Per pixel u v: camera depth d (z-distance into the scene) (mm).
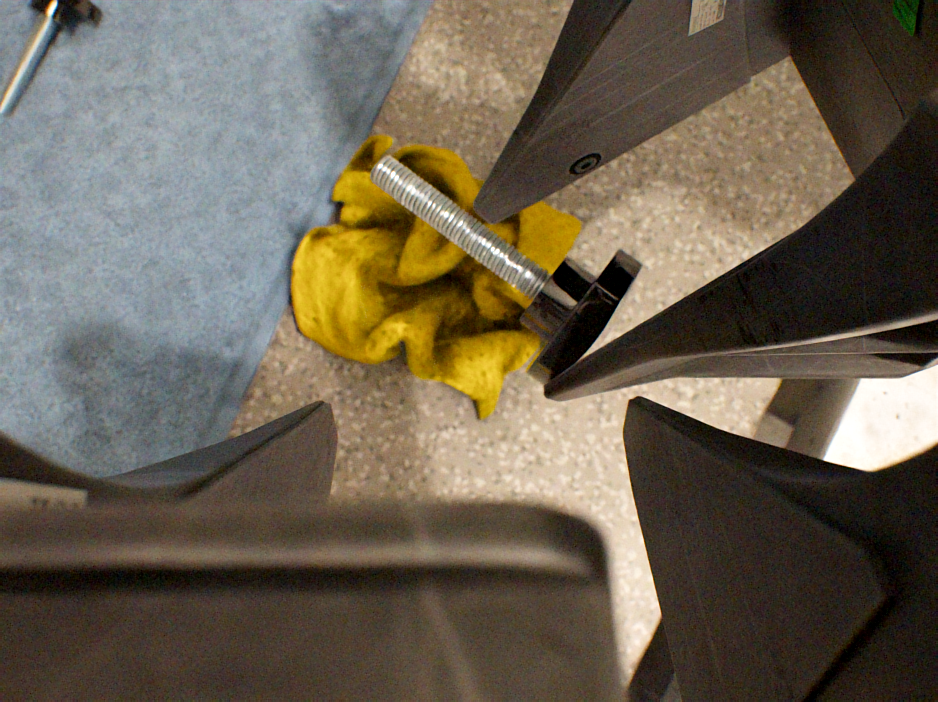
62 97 381
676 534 123
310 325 345
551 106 161
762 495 88
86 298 358
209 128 379
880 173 92
